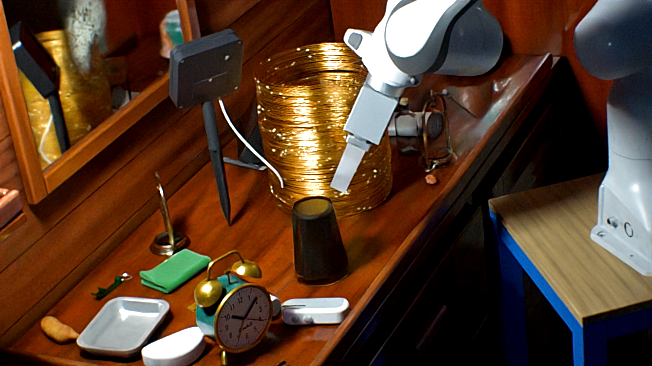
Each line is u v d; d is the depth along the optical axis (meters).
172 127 2.329
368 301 1.909
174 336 1.893
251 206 2.267
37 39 1.952
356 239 2.126
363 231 2.145
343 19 2.841
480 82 2.604
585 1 2.594
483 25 1.794
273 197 2.286
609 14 1.856
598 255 2.035
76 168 2.052
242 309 1.836
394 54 1.752
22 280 1.988
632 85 1.980
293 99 2.289
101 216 2.160
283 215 2.225
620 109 1.974
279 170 2.176
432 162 2.308
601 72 1.880
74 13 2.028
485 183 2.387
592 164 2.753
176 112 2.336
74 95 2.047
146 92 2.219
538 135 2.581
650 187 1.988
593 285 1.963
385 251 2.082
